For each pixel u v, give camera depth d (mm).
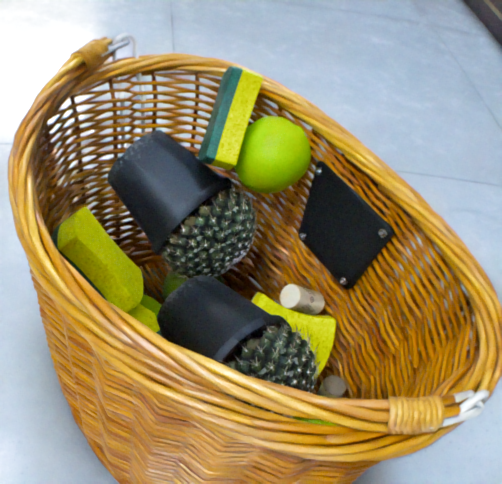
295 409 320
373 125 929
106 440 509
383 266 511
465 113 981
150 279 707
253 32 1088
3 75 963
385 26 1158
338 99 966
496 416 633
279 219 616
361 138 905
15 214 423
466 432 620
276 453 363
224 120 492
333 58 1050
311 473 396
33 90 937
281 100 526
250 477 413
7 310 685
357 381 580
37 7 1117
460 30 1193
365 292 544
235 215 534
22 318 680
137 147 543
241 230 540
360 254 526
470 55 1122
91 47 500
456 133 939
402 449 327
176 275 630
